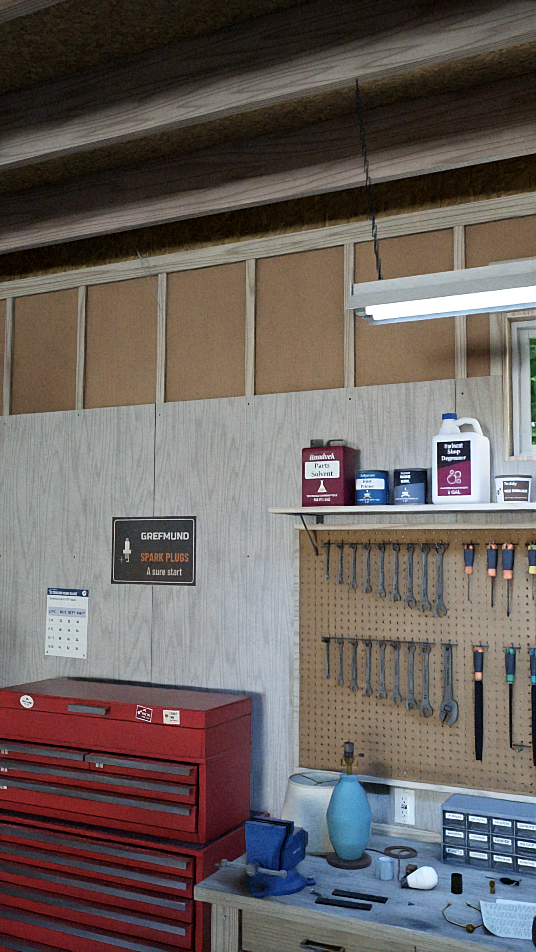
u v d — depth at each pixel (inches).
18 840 121.37
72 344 150.30
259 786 127.30
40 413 151.29
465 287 79.65
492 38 82.50
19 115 108.66
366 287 85.24
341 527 123.64
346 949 93.23
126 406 143.32
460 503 109.85
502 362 116.82
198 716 112.66
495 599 113.60
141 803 113.74
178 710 114.13
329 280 129.68
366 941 92.34
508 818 104.35
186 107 97.51
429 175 125.82
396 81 107.04
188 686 133.90
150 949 109.37
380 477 115.77
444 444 111.10
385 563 120.59
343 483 117.85
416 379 122.48
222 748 115.96
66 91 105.55
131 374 144.27
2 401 156.34
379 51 87.59
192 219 143.39
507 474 115.15
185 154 126.37
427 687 115.62
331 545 124.34
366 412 124.63
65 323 151.36
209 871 110.46
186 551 135.91
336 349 128.27
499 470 115.65
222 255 137.47
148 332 143.44
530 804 108.68
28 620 148.77
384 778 117.98
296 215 134.89
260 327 134.21
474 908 93.58
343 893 97.31
